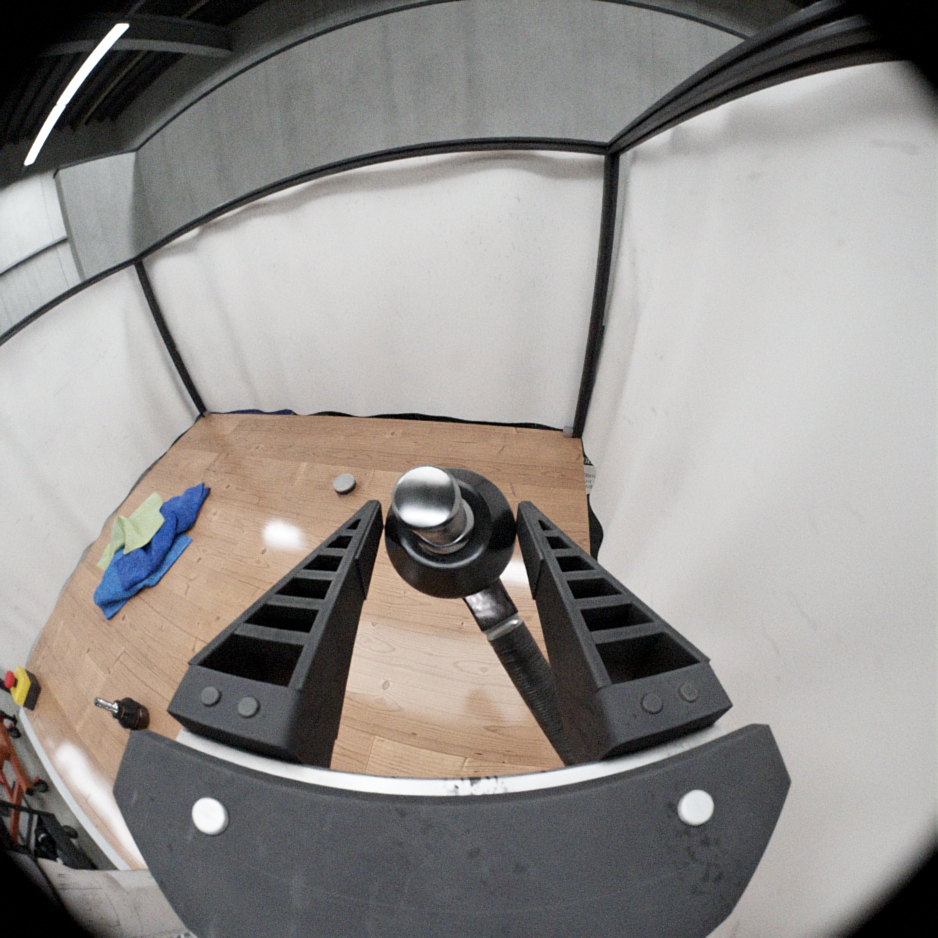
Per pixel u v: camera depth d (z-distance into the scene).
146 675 0.318
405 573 0.119
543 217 0.438
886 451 0.059
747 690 0.121
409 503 0.068
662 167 0.234
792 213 0.090
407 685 0.361
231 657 0.056
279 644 0.059
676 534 0.237
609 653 0.065
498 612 0.130
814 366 0.092
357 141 0.883
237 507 0.585
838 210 0.056
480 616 0.129
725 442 0.183
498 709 0.336
